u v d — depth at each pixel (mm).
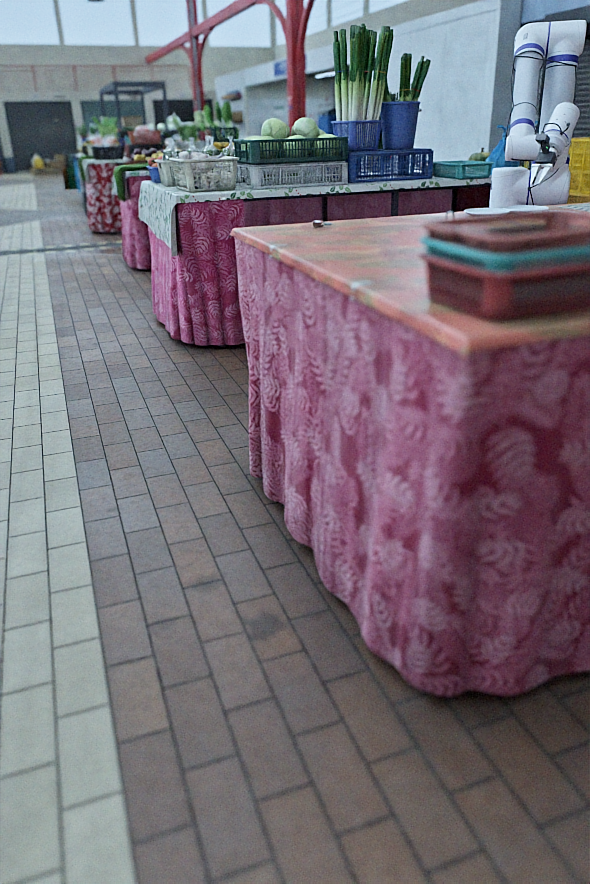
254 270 2251
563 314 1244
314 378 1863
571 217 1423
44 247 7941
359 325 1527
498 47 9594
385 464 1503
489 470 1273
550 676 1583
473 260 1207
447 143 11109
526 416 1237
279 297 2050
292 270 1900
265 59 30770
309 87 21280
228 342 4096
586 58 8678
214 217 3785
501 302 1186
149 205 4524
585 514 1405
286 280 1964
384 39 3913
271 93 20963
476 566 1398
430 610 1445
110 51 28577
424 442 1347
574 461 1340
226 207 3780
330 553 1852
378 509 1560
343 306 1598
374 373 1500
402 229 2284
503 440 1244
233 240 3866
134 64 29067
